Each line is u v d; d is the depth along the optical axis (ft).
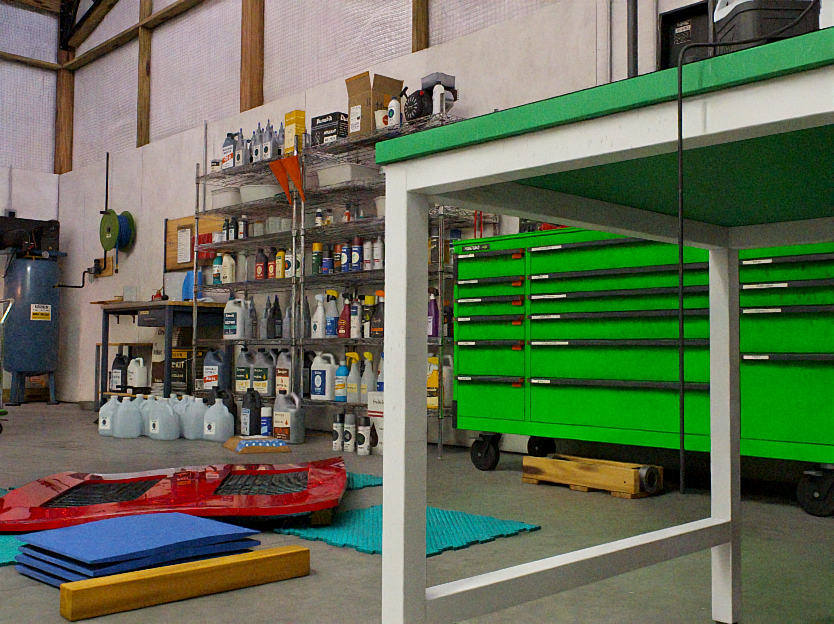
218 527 7.429
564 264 12.101
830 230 5.292
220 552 7.211
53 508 9.141
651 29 13.888
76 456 14.756
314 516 8.974
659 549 5.092
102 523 7.481
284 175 17.731
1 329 17.910
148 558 6.602
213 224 22.852
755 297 10.139
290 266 18.238
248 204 19.473
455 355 13.518
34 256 27.910
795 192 4.510
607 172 4.045
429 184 3.693
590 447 14.422
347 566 7.366
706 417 10.518
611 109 3.010
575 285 11.956
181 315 21.175
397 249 3.823
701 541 5.420
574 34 14.960
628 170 3.998
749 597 6.519
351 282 18.977
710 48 5.983
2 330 17.914
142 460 14.291
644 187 4.405
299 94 20.596
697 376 10.621
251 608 6.148
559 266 12.161
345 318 16.881
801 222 5.420
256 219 21.697
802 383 9.718
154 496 9.410
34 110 30.524
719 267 5.800
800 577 7.115
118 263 27.058
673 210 5.108
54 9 30.668
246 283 19.042
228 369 20.341
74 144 30.802
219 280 20.478
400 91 17.209
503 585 4.157
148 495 9.500
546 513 9.857
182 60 25.535
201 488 9.805
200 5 24.904
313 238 20.005
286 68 21.726
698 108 2.808
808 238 5.385
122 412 17.793
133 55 27.716
